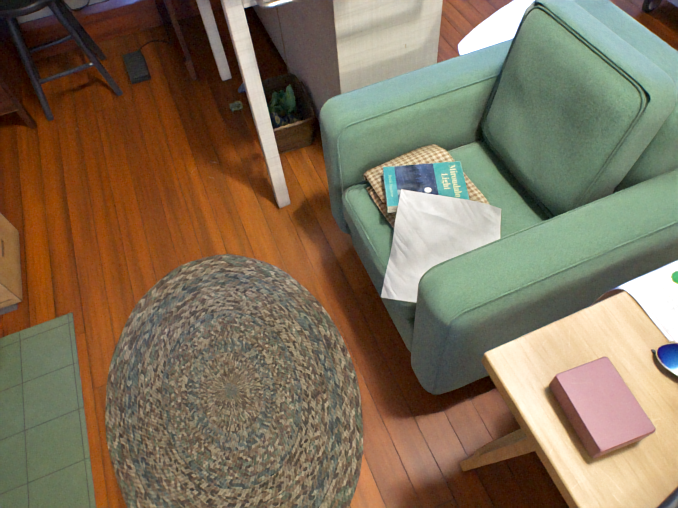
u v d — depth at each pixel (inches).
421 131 51.52
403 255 46.23
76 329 64.04
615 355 27.65
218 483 52.70
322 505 50.92
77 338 63.33
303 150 79.07
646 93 36.21
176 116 85.40
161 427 56.30
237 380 58.78
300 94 80.40
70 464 54.73
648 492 23.88
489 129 50.64
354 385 57.56
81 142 83.30
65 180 78.71
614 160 39.57
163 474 53.60
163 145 81.67
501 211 49.04
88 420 57.46
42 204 76.21
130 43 98.04
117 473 53.88
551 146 43.91
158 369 60.22
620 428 23.95
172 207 74.28
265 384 58.29
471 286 36.89
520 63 44.21
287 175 76.38
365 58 58.88
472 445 53.37
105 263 69.45
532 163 46.36
